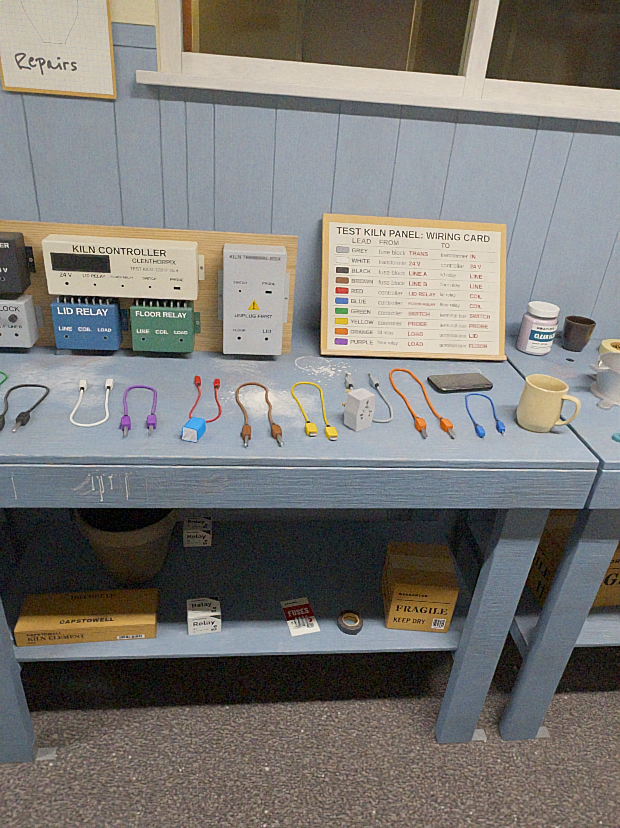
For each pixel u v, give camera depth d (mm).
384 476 1049
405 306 1417
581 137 1386
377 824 1358
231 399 1182
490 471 1065
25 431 1025
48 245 1174
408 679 1699
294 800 1390
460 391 1281
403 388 1283
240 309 1274
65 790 1372
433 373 1363
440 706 1631
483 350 1439
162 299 1309
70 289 1220
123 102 1268
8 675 1267
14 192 1335
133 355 1329
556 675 1439
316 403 1194
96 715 1536
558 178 1428
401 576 1393
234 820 1343
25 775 1394
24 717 1354
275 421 1119
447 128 1351
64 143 1296
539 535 1205
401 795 1418
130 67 1238
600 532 1217
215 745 1490
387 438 1094
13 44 1192
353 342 1402
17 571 1519
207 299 1318
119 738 1488
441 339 1427
